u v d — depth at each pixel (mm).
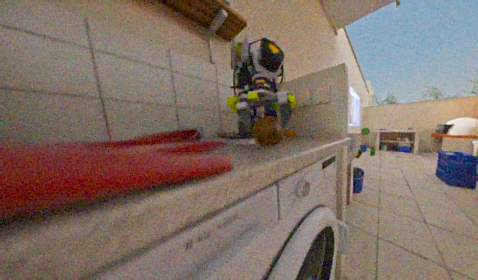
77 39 318
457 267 724
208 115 565
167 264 117
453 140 3026
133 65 391
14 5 263
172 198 78
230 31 563
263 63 270
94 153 71
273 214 234
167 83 454
